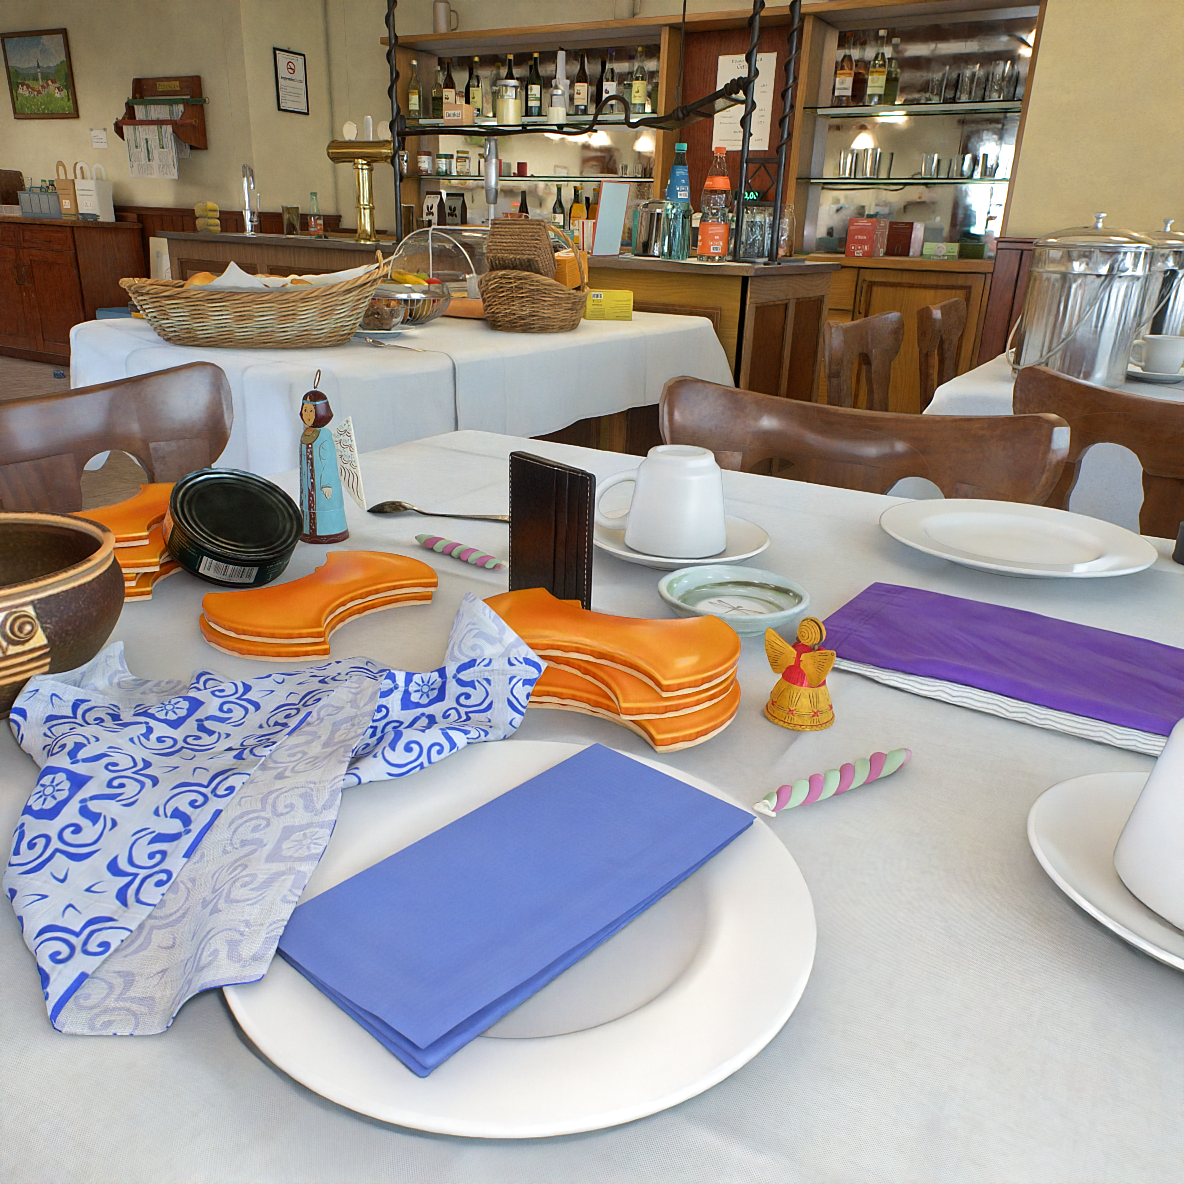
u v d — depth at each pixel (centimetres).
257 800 38.2
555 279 243.8
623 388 248.2
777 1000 29.6
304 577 63.3
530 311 226.4
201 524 64.1
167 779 39.7
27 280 634.7
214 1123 27.4
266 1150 26.7
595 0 513.8
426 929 31.3
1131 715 49.7
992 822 42.8
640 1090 26.4
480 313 254.4
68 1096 28.2
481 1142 27.0
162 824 37.5
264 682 48.5
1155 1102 29.3
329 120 619.8
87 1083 28.6
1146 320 201.8
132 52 603.3
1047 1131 28.2
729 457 119.0
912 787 45.2
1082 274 164.1
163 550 65.1
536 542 61.8
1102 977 34.1
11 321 656.4
